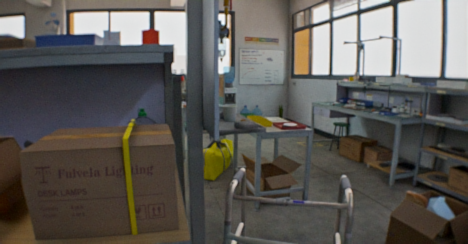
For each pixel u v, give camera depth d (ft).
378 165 10.122
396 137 8.885
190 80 4.279
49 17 17.135
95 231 1.987
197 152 4.498
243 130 3.604
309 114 19.677
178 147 4.605
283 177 8.357
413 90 9.702
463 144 8.481
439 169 9.438
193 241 4.749
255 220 7.353
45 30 17.217
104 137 2.253
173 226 2.165
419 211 4.257
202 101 4.385
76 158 1.871
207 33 3.738
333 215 7.486
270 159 12.975
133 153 1.987
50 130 3.781
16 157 2.360
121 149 1.958
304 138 17.376
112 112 3.982
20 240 1.828
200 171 4.565
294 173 11.036
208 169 10.177
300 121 21.062
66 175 1.861
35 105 3.665
